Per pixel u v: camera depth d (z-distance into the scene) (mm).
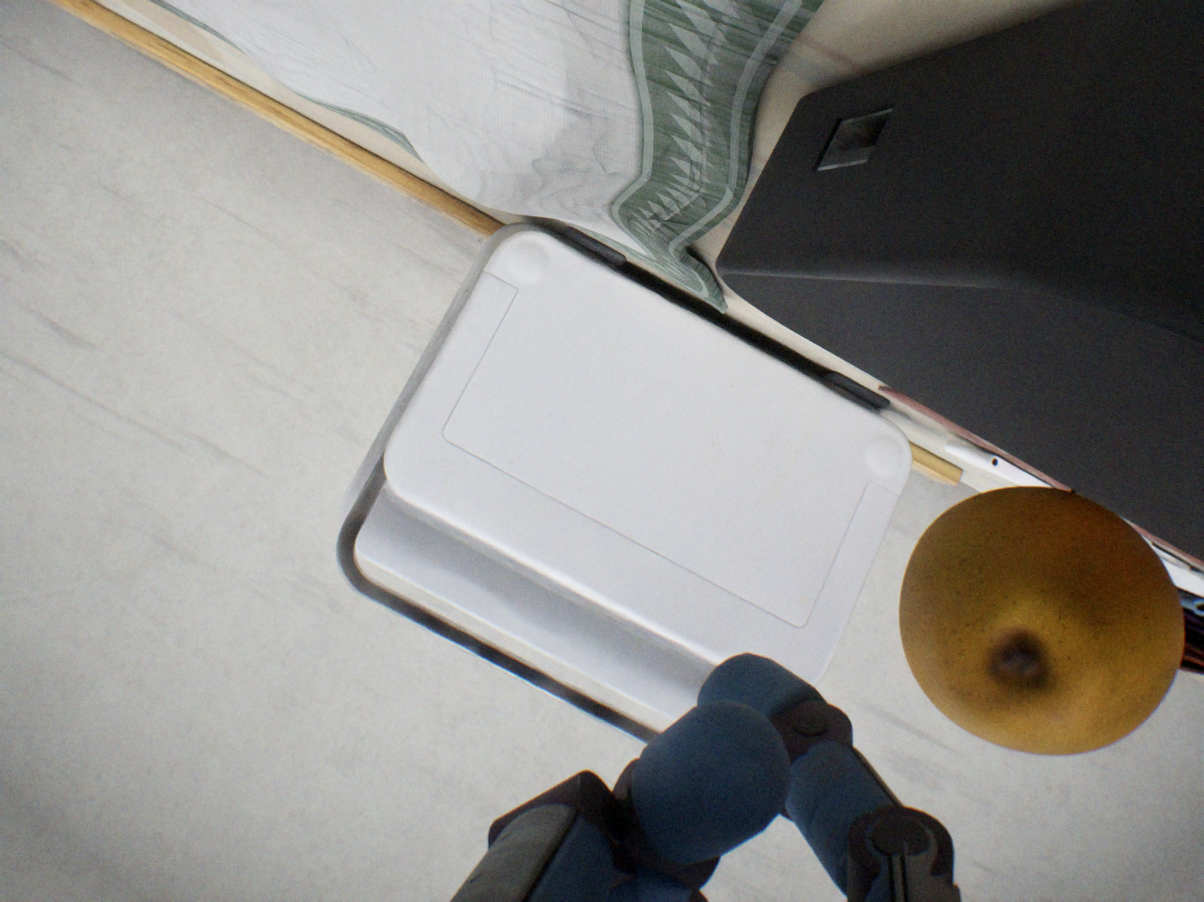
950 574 283
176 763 582
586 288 407
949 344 111
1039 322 85
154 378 612
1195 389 81
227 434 610
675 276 364
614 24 157
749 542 395
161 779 580
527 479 388
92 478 601
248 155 634
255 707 589
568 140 224
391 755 590
